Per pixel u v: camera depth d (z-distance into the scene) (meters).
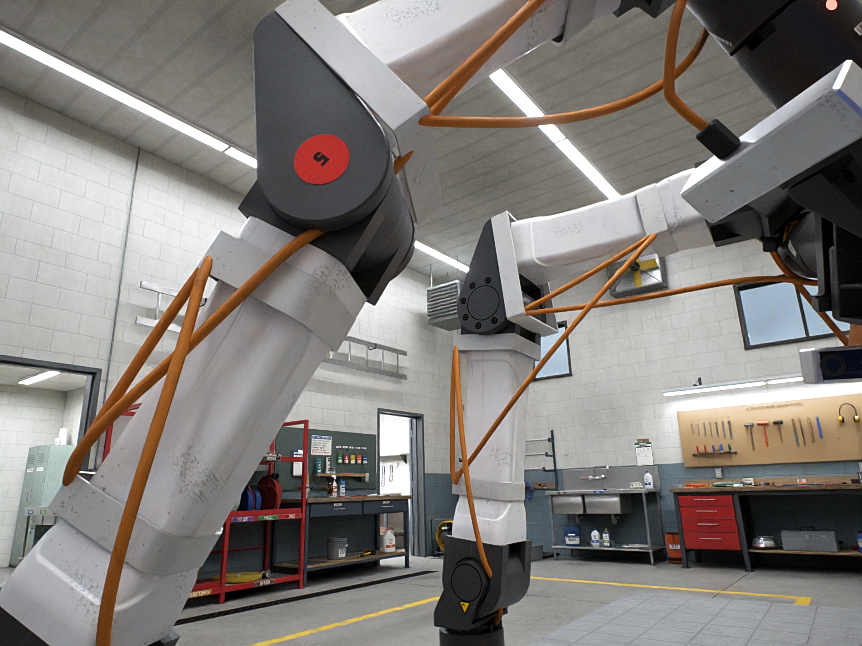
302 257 0.260
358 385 8.144
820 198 0.306
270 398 0.263
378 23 0.302
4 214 5.032
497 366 0.566
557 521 8.431
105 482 0.250
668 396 7.841
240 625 4.318
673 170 6.889
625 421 8.129
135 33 4.649
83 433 5.239
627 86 5.420
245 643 3.786
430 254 9.140
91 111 5.568
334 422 7.642
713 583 5.592
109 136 5.936
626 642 0.739
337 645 3.674
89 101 5.428
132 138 6.002
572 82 5.347
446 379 9.901
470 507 0.521
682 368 7.806
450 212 7.780
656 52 5.004
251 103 5.516
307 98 0.270
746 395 7.259
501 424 0.554
